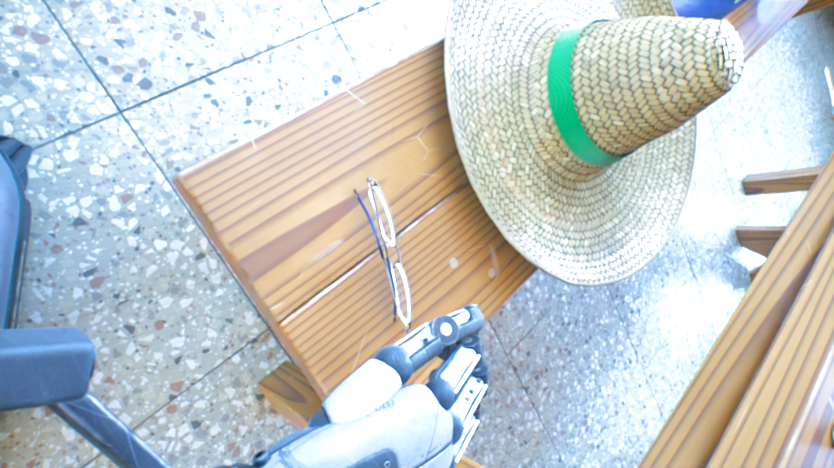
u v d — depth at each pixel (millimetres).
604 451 1360
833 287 359
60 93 690
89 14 712
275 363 852
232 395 810
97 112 714
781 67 2107
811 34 2313
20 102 665
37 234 672
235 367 814
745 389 391
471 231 523
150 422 743
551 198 595
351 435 190
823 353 316
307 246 420
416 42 1036
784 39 2132
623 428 1412
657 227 687
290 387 756
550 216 594
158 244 755
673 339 1574
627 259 644
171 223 765
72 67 699
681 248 1613
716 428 373
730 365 418
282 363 852
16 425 655
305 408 677
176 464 761
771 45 2054
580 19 631
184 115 779
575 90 533
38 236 673
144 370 740
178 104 775
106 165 719
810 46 2303
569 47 541
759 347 420
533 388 1209
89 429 143
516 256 560
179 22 779
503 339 1156
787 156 2120
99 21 718
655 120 511
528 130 571
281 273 407
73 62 699
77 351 139
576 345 1304
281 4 873
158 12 762
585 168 603
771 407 301
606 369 1374
